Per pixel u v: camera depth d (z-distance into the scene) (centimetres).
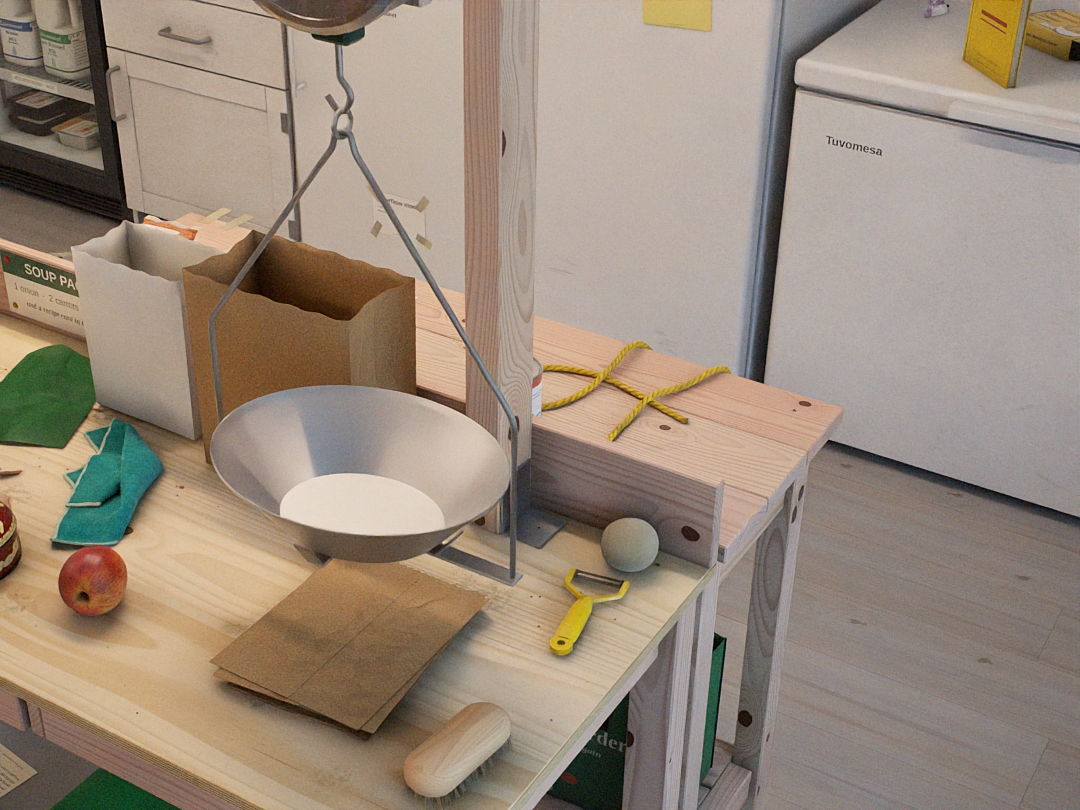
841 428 330.4
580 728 147.8
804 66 297.7
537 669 154.3
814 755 257.3
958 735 262.0
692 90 308.9
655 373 204.6
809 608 290.2
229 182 389.4
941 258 300.9
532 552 170.8
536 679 153.1
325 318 162.3
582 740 160.7
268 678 149.8
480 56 145.8
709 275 326.2
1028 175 284.7
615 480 170.0
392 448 156.3
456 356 207.5
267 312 166.3
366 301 175.6
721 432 192.5
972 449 316.1
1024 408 306.0
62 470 182.8
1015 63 283.5
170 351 182.8
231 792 139.6
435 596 160.9
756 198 313.6
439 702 150.0
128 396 191.1
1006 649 281.2
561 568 168.4
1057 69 295.1
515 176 153.3
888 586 296.3
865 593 294.3
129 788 192.4
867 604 291.5
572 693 151.4
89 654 155.1
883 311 312.7
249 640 154.5
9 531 164.9
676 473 165.1
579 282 345.0
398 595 160.9
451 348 209.4
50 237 420.2
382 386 172.6
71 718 148.5
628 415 193.8
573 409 196.5
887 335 314.6
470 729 140.9
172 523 174.2
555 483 174.9
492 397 164.4
